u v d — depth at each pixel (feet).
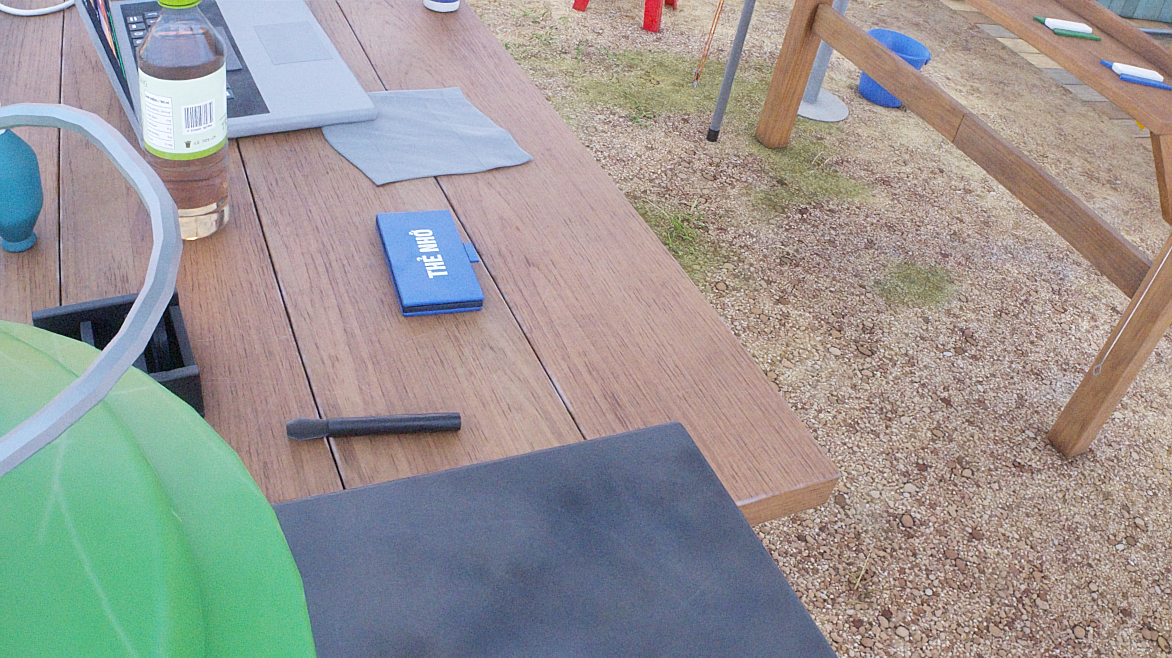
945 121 7.110
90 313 2.053
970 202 9.108
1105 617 5.344
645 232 2.905
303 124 2.995
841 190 8.757
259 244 2.544
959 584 5.393
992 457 6.301
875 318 7.294
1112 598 5.471
